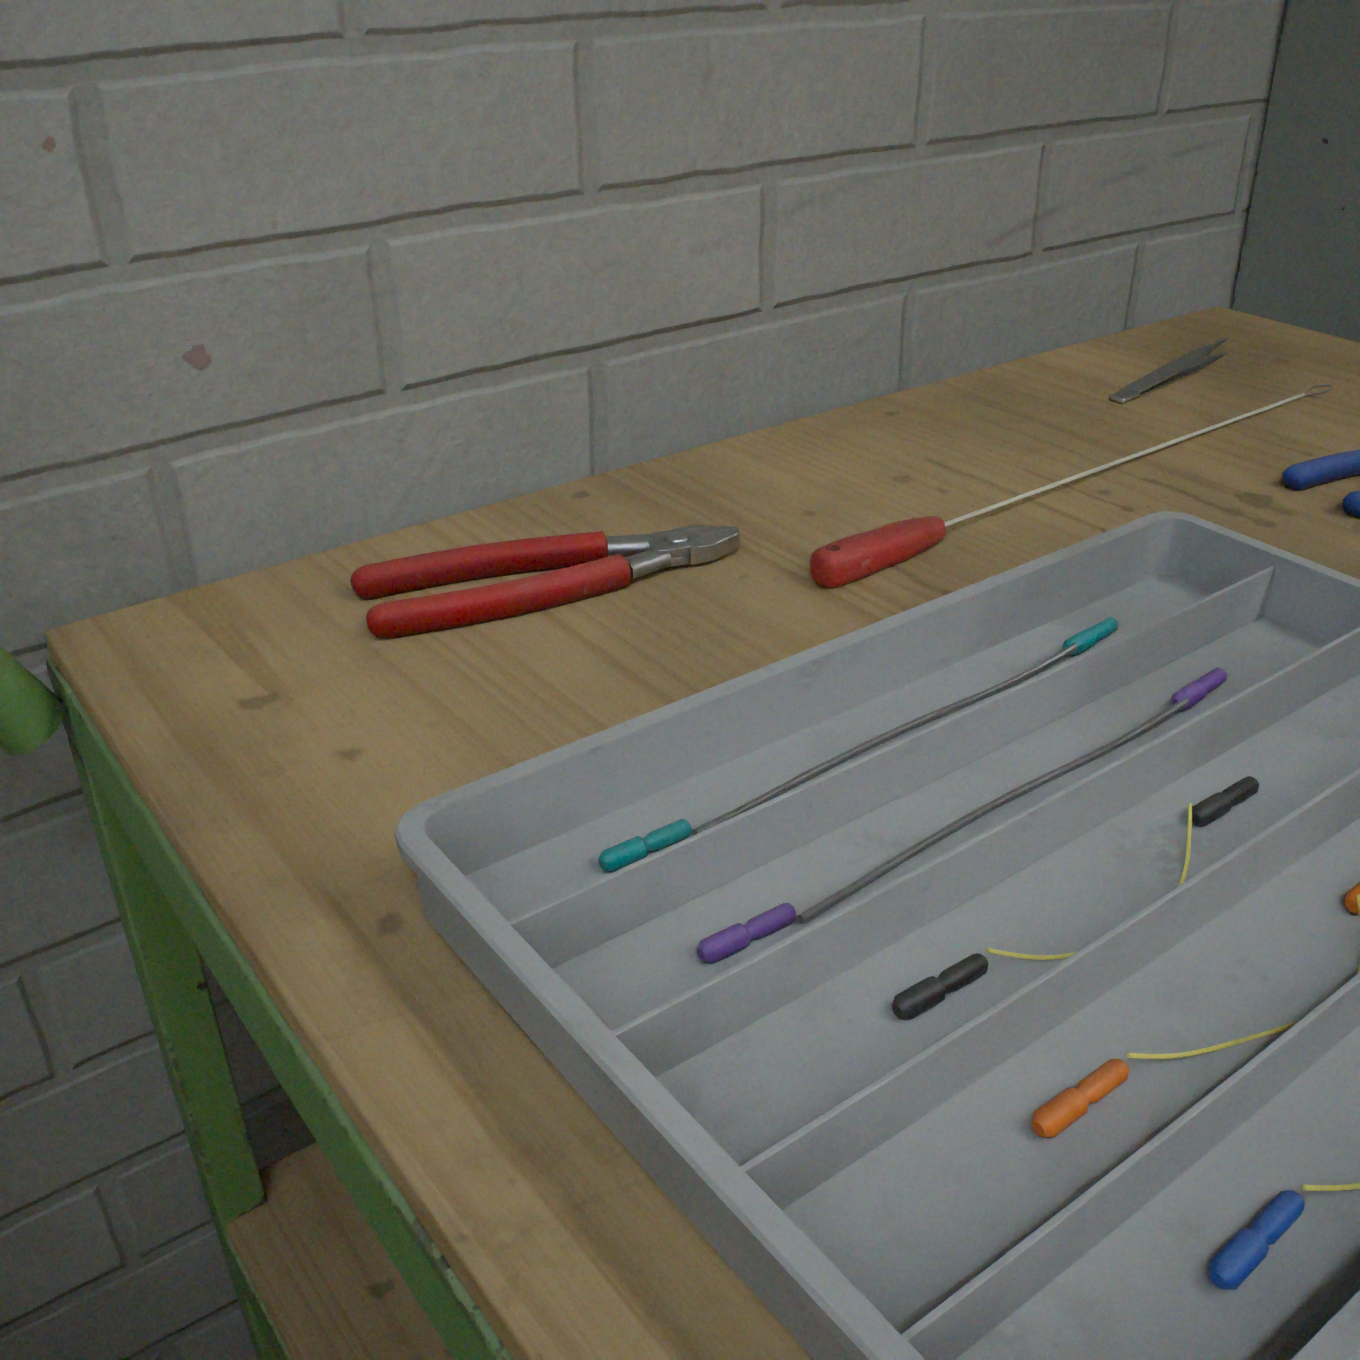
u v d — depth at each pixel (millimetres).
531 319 633
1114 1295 255
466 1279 271
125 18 477
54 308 504
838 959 330
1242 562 496
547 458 671
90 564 553
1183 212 903
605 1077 276
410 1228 291
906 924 343
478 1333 270
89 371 521
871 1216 272
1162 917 328
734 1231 257
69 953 621
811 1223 271
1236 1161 282
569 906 330
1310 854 373
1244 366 773
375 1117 301
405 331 596
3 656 476
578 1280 265
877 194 731
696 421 720
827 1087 302
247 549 593
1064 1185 278
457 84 563
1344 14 846
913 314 786
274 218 540
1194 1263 261
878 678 444
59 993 626
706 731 404
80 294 507
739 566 546
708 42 628
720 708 403
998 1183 279
